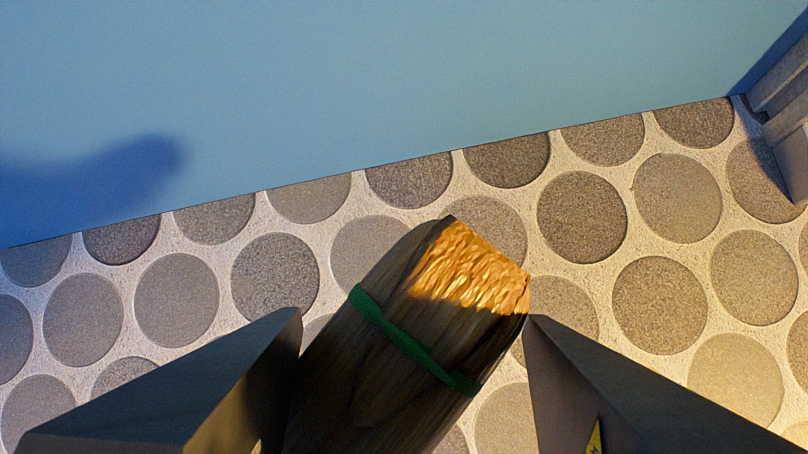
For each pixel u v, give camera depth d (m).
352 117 0.279
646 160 0.335
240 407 0.104
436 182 0.339
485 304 0.149
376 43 0.224
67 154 0.253
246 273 0.330
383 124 0.293
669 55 0.279
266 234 0.336
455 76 0.260
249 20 0.195
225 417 0.095
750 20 0.258
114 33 0.185
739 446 0.079
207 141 0.271
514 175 0.338
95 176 0.280
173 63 0.208
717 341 0.303
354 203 0.339
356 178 0.343
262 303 0.325
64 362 0.322
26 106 0.211
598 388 0.104
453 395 0.153
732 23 0.258
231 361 0.113
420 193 0.338
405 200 0.337
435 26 0.220
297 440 0.152
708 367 0.300
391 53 0.232
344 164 0.331
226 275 0.331
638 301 0.312
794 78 0.297
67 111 0.221
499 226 0.329
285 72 0.230
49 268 0.339
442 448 0.297
